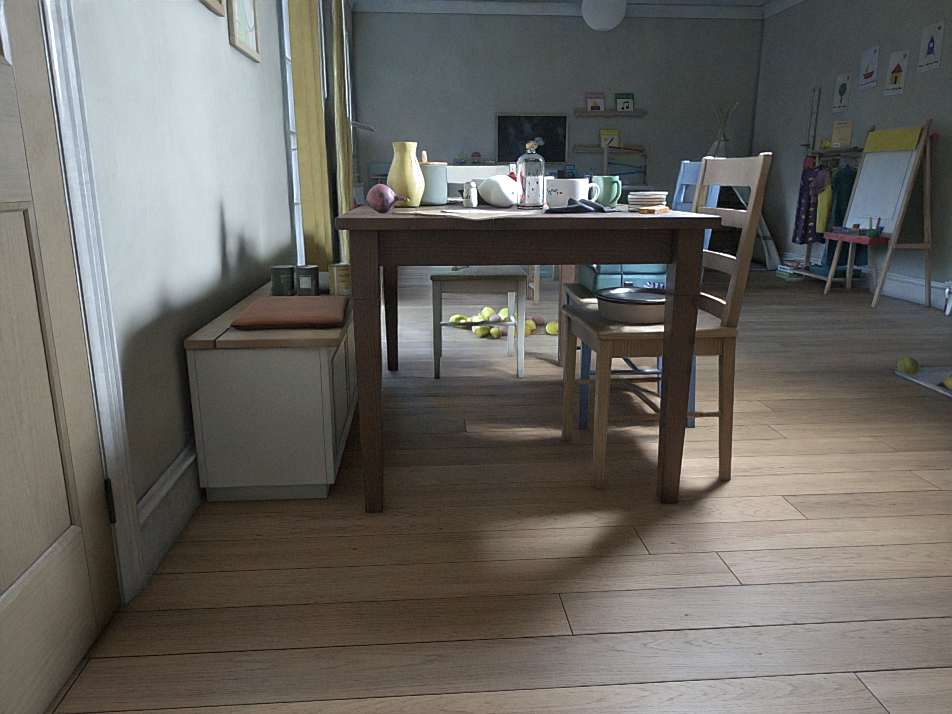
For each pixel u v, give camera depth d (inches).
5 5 40.95
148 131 62.37
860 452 86.66
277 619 53.69
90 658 49.38
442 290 114.88
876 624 53.20
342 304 80.56
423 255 65.65
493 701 45.30
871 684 46.92
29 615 42.35
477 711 44.45
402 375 120.32
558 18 267.95
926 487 76.83
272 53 116.75
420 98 271.23
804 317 171.23
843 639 51.46
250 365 69.15
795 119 252.16
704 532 66.99
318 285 89.64
